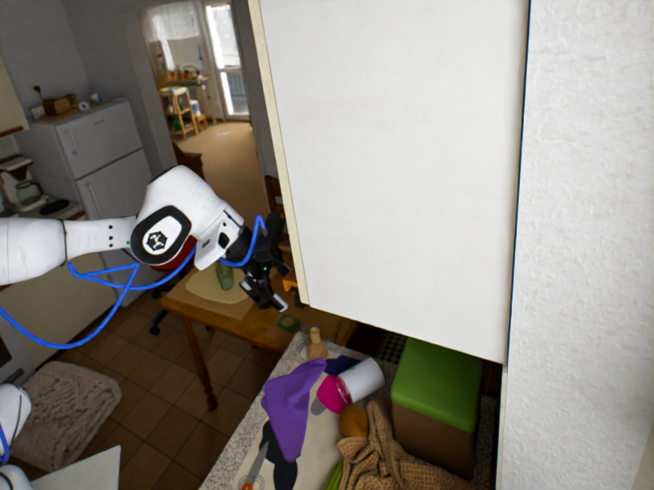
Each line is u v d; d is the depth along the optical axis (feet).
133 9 8.430
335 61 1.638
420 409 2.713
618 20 1.109
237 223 2.396
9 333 7.151
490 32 1.315
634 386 1.477
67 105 8.492
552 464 1.805
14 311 7.302
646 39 1.095
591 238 1.359
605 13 1.118
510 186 1.470
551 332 1.564
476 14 1.315
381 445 2.814
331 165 1.846
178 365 7.632
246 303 5.464
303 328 4.886
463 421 2.558
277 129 1.935
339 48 1.607
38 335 7.698
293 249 2.198
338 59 1.628
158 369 7.616
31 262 2.066
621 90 1.165
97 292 8.758
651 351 1.399
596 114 1.218
